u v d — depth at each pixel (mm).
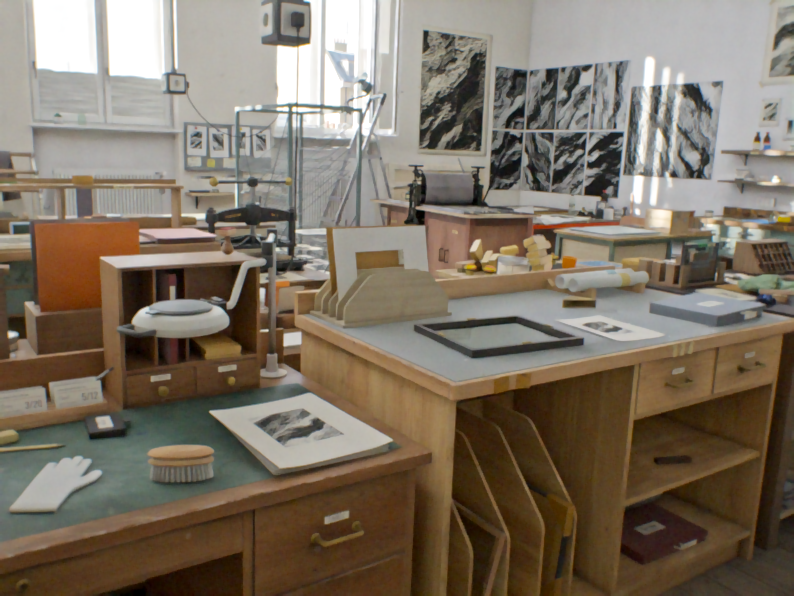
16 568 1173
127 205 6919
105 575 1289
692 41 7427
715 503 2711
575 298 2514
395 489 1630
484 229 6226
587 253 5197
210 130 7176
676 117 7643
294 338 2469
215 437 1661
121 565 1302
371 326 2133
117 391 1845
